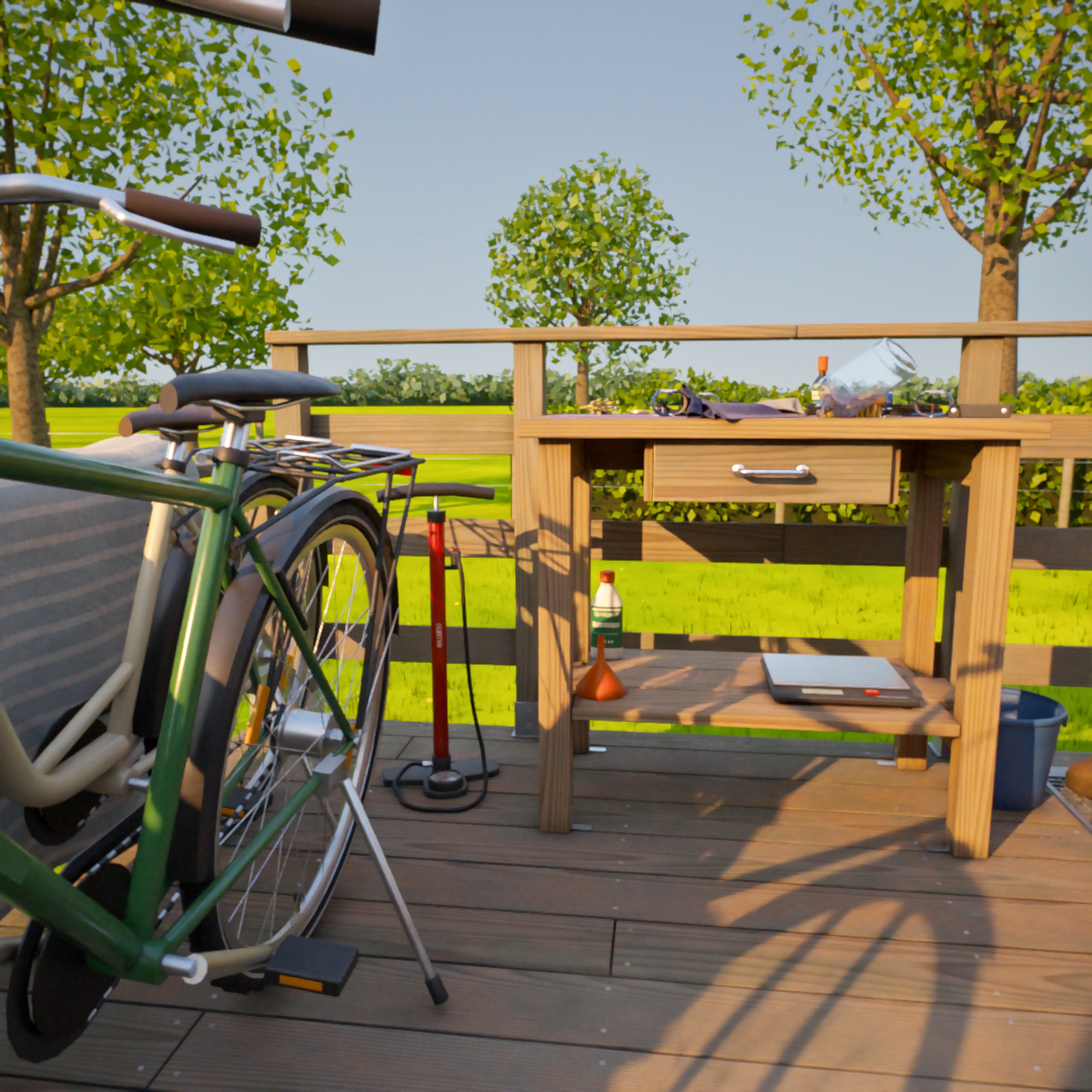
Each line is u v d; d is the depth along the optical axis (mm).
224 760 1022
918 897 1544
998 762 1847
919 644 2027
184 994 1295
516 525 2208
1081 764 1925
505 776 2047
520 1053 1176
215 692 997
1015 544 2124
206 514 960
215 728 988
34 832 1273
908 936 1431
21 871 690
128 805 1560
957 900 1534
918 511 1982
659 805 1899
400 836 1765
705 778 2034
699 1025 1228
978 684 1621
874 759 2138
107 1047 1188
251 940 1424
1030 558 2124
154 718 1415
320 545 2063
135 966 888
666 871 1632
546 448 1660
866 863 1658
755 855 1688
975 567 1591
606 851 1705
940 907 1513
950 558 2117
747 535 2205
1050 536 2110
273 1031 1218
